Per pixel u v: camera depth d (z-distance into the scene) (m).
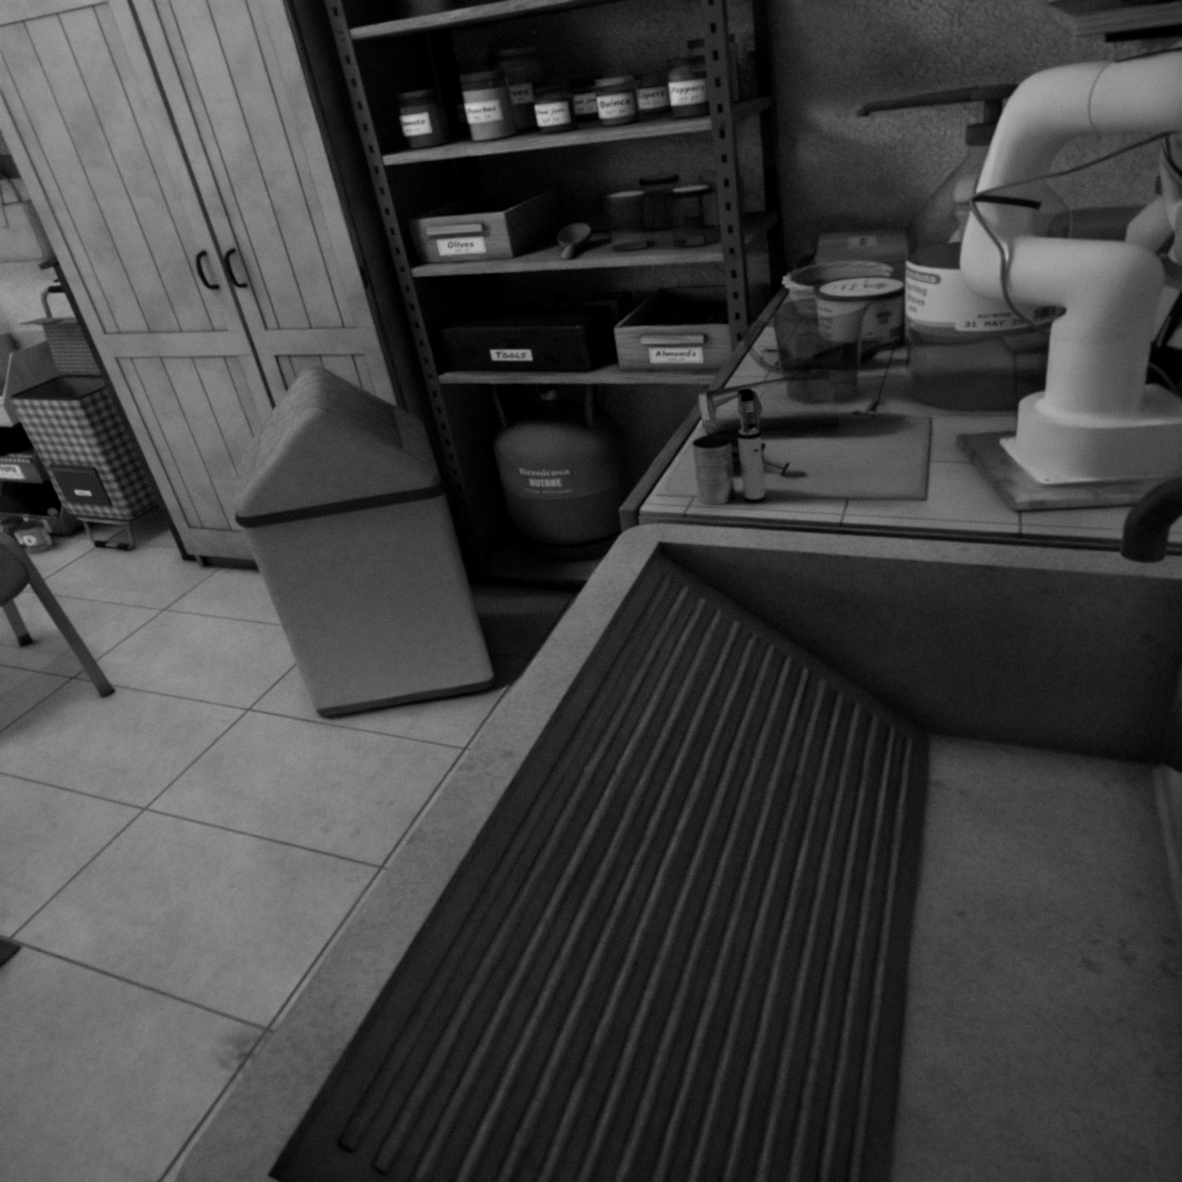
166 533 3.135
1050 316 1.161
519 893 0.669
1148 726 0.924
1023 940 0.794
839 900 0.801
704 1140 0.605
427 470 1.827
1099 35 1.765
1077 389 0.972
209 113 1.996
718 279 2.286
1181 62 0.856
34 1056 1.431
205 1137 0.506
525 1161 0.552
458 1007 0.594
